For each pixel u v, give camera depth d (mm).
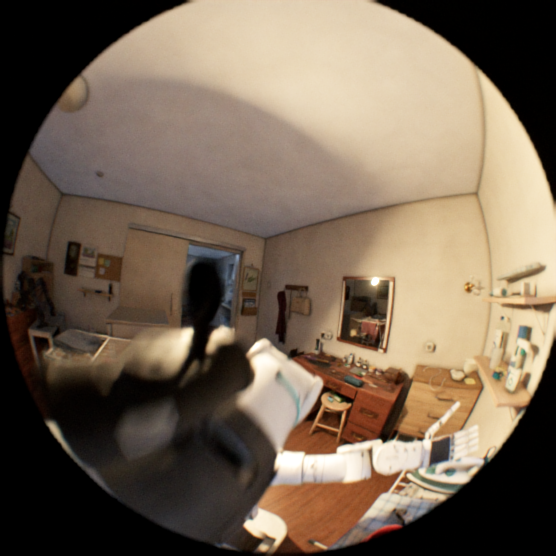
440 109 273
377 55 179
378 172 967
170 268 2035
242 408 88
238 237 2806
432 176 770
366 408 872
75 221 992
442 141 452
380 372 1140
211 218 2285
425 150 590
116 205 1466
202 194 1570
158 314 1386
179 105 490
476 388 342
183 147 847
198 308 57
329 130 710
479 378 395
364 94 415
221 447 76
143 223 1785
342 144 799
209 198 1666
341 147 827
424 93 248
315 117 634
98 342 563
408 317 1136
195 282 61
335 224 1926
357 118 576
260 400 108
